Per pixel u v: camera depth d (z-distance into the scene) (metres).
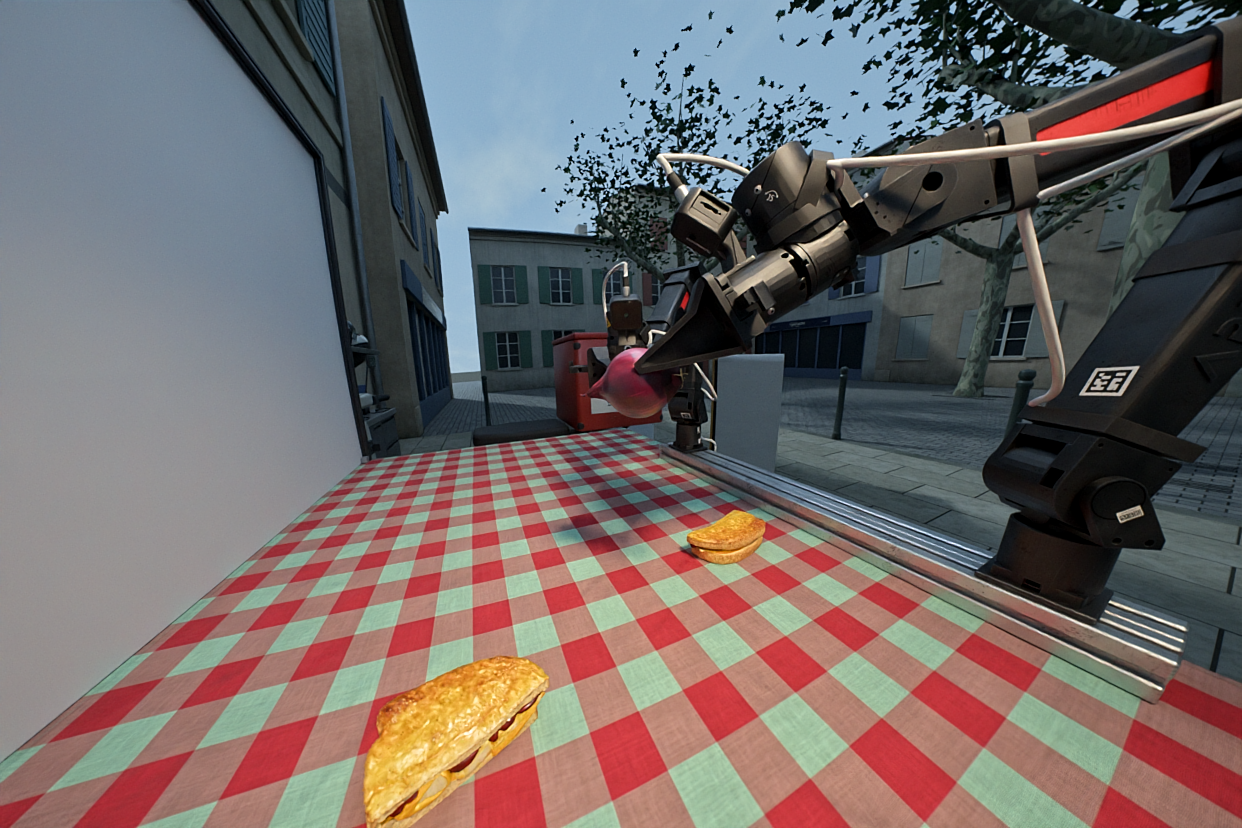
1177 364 0.167
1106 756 0.152
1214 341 0.160
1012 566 0.240
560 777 0.174
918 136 3.894
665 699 0.219
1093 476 0.190
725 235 0.231
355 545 0.444
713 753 0.181
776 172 0.210
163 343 0.317
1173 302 0.172
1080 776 0.146
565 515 0.531
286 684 0.230
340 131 2.503
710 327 0.223
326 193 0.726
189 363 0.349
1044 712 0.178
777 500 0.472
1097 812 0.132
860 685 0.213
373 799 0.142
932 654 0.228
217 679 0.232
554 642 0.277
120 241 0.278
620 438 1.040
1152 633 0.185
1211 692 0.174
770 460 2.386
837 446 3.415
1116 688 0.185
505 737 0.187
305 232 0.652
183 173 0.353
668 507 0.540
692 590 0.335
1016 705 0.184
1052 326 0.182
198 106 0.377
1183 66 0.140
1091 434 0.193
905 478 2.409
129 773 0.167
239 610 0.309
